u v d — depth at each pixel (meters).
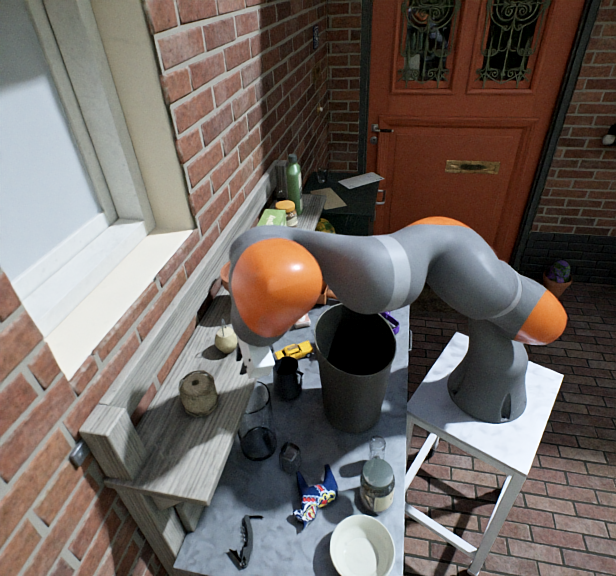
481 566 1.664
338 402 1.095
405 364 1.384
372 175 2.238
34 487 0.614
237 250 0.636
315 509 0.999
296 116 1.919
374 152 2.894
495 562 1.673
